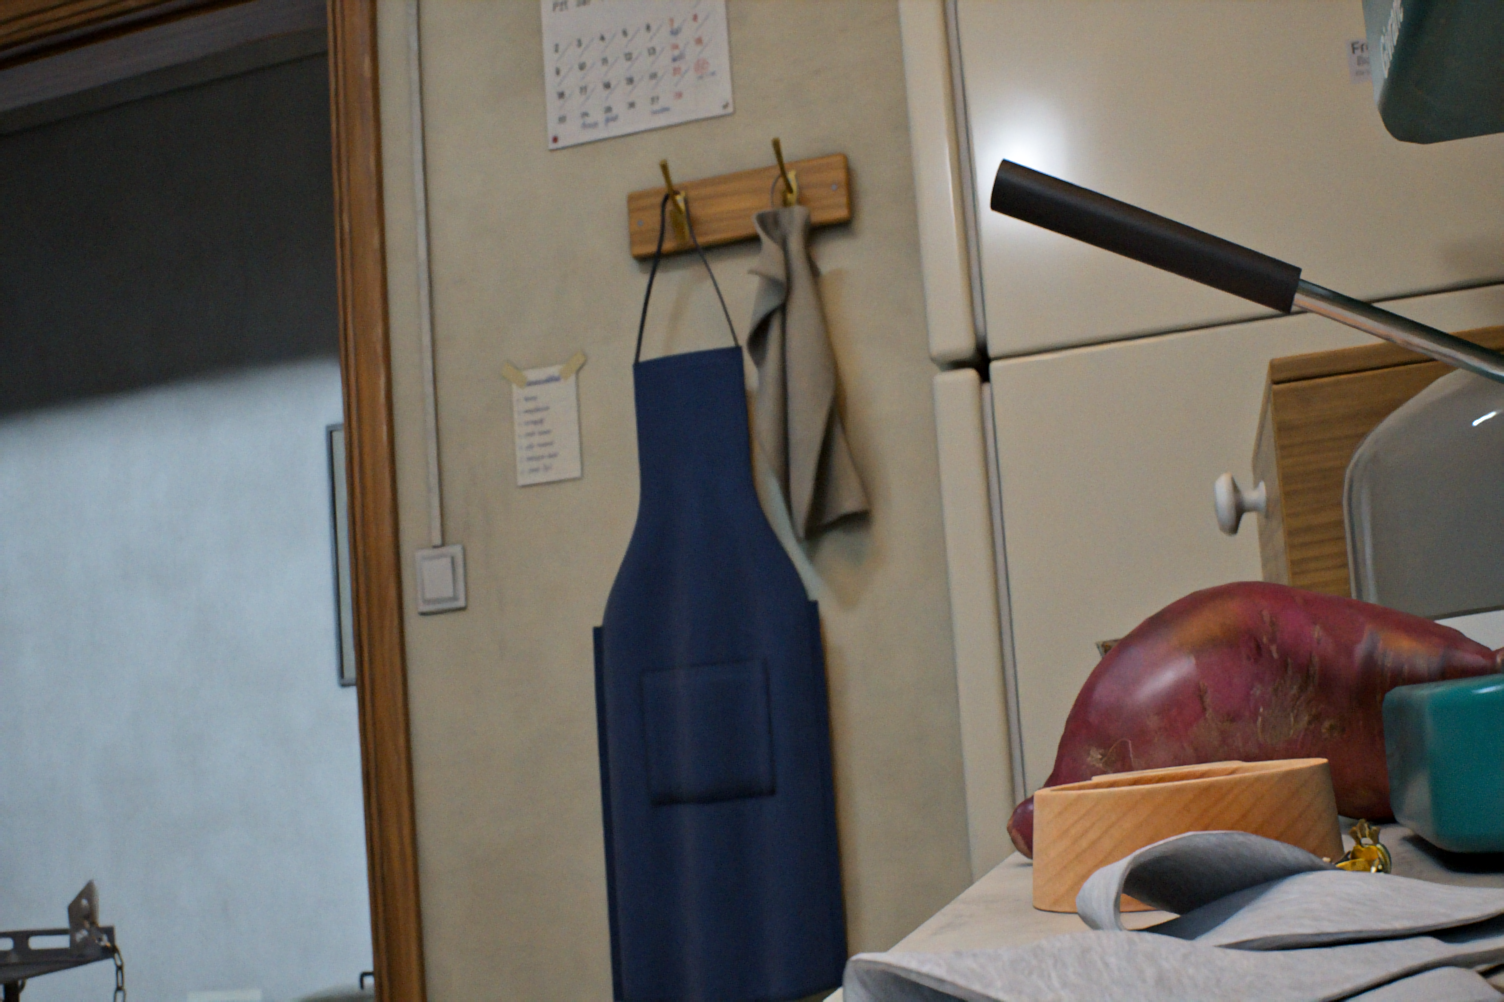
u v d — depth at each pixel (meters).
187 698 5.659
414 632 2.675
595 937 2.557
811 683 2.447
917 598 2.472
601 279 2.641
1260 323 1.737
